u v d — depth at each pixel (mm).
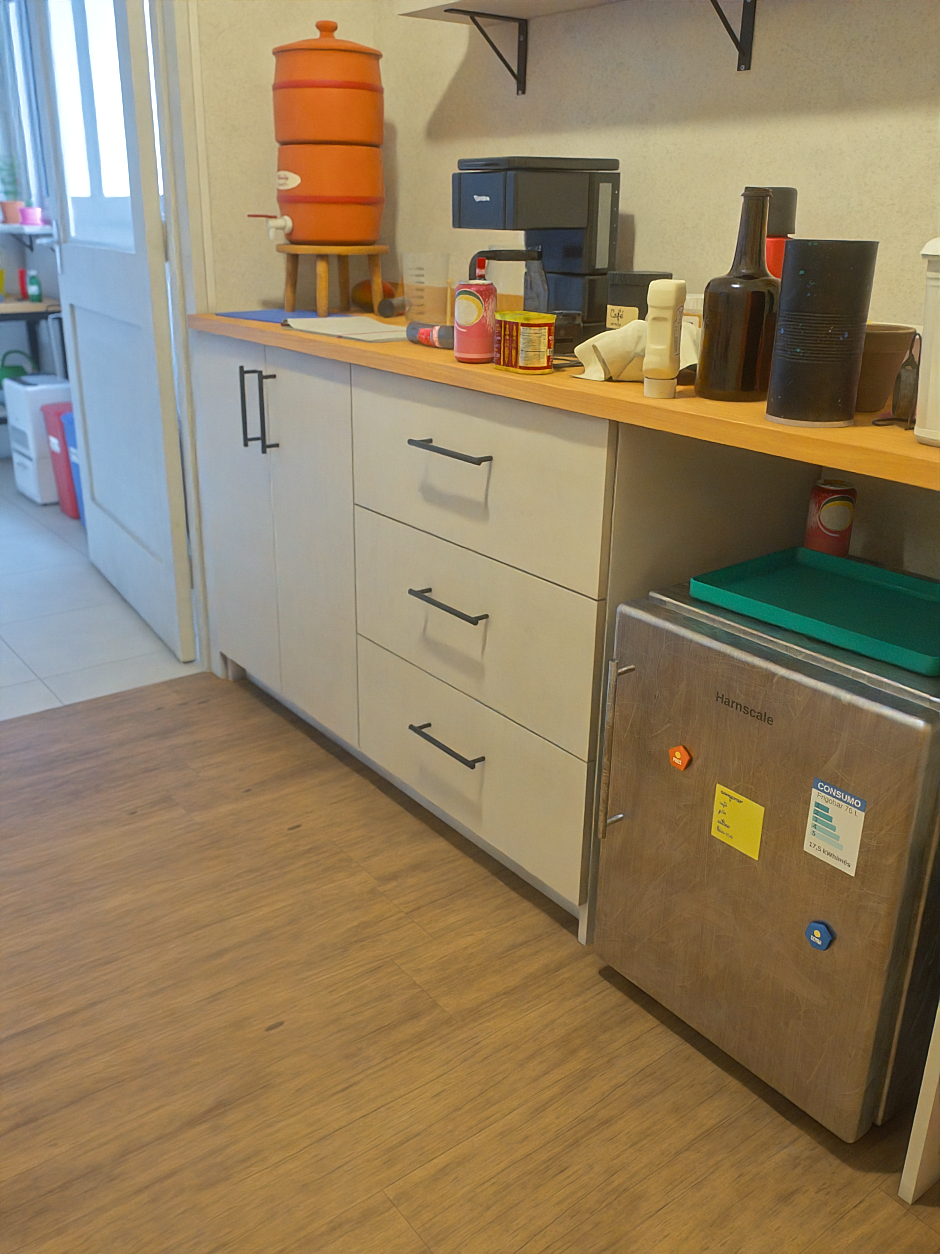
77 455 3881
